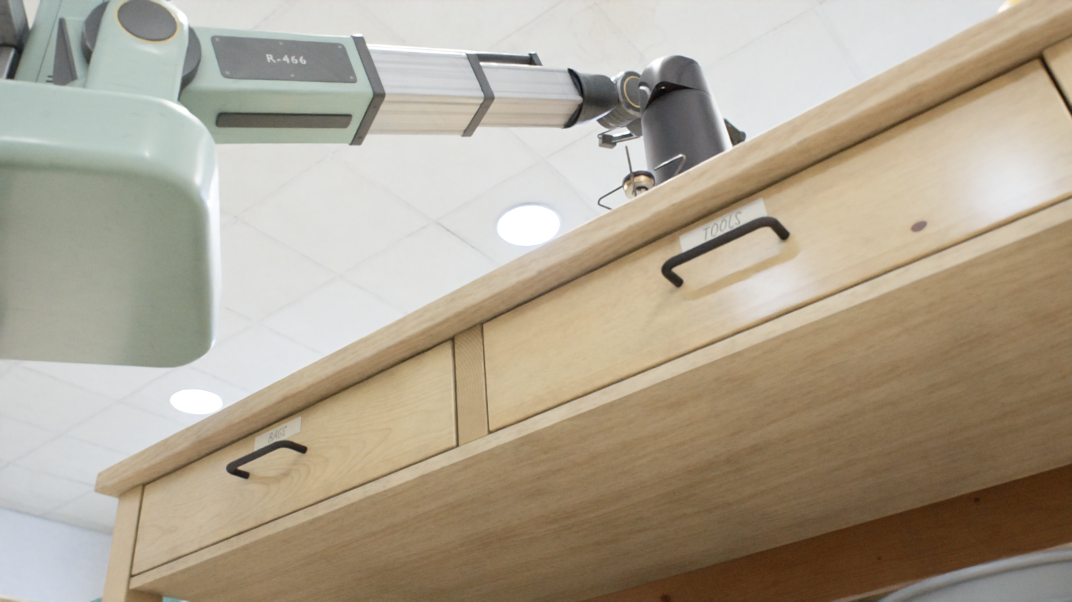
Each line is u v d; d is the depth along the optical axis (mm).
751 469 1051
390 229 4051
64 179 742
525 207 3988
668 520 1177
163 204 777
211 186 811
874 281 758
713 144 1110
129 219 790
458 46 3215
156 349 971
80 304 891
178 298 895
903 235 756
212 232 846
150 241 818
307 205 3869
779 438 982
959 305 775
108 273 852
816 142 820
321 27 3097
